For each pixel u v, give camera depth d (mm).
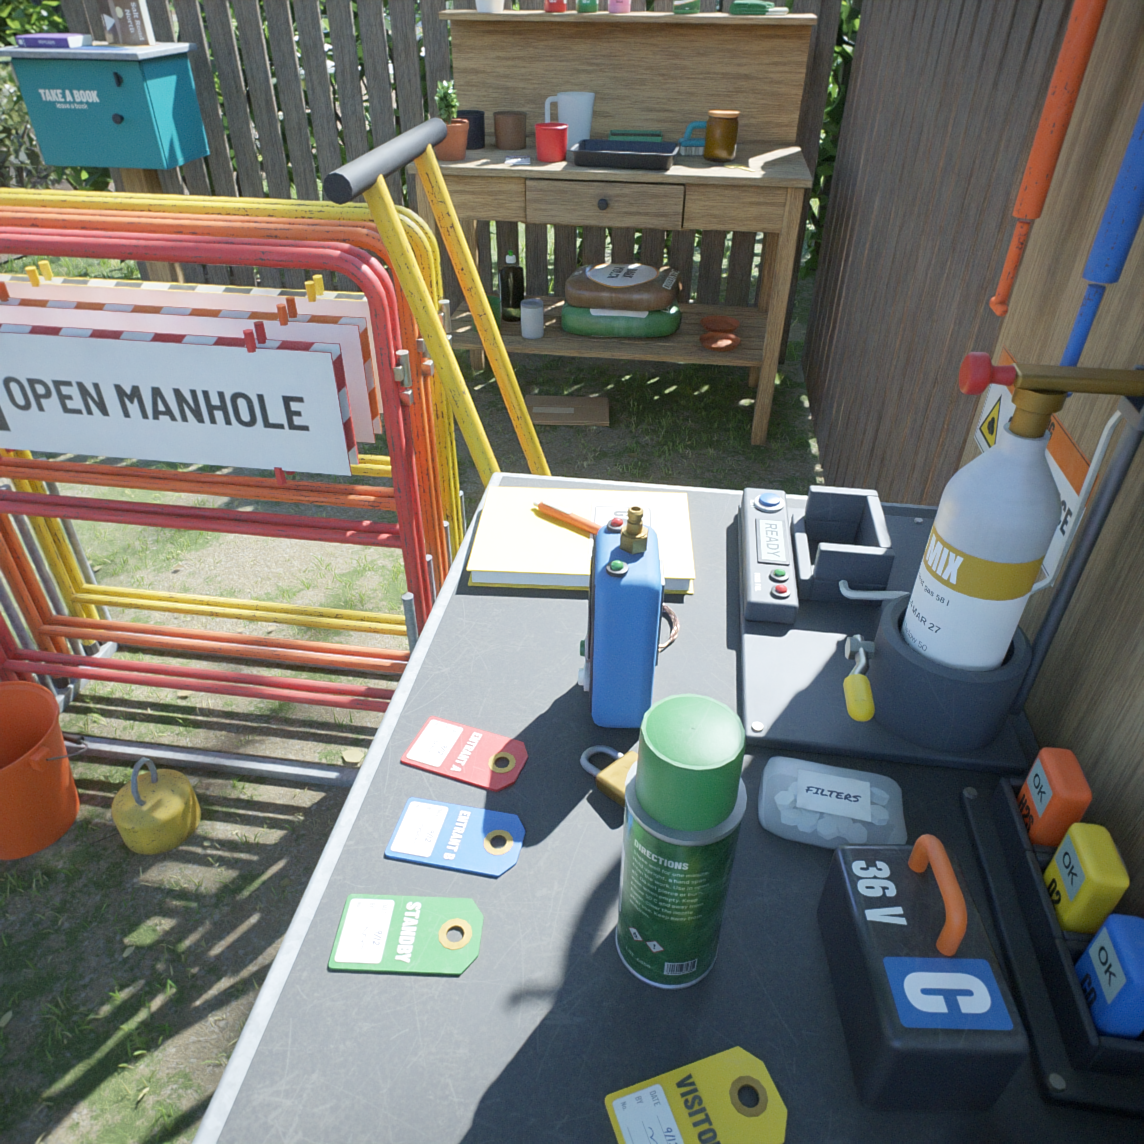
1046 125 650
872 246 2213
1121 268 546
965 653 606
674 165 2543
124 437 1347
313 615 1855
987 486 550
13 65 2689
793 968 516
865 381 2153
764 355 2733
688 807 414
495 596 815
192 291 1428
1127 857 528
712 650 753
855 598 760
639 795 436
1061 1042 470
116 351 1258
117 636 1779
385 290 1168
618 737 668
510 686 714
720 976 512
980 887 562
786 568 793
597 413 3085
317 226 1220
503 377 1356
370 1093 458
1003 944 521
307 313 1419
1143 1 604
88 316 1357
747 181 2426
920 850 475
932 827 600
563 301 3220
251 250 1130
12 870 1531
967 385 521
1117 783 547
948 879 444
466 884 562
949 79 1626
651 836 430
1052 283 716
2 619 1696
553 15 2609
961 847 587
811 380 3068
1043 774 540
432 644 758
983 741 640
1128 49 620
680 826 423
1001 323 1252
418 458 1408
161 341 1276
